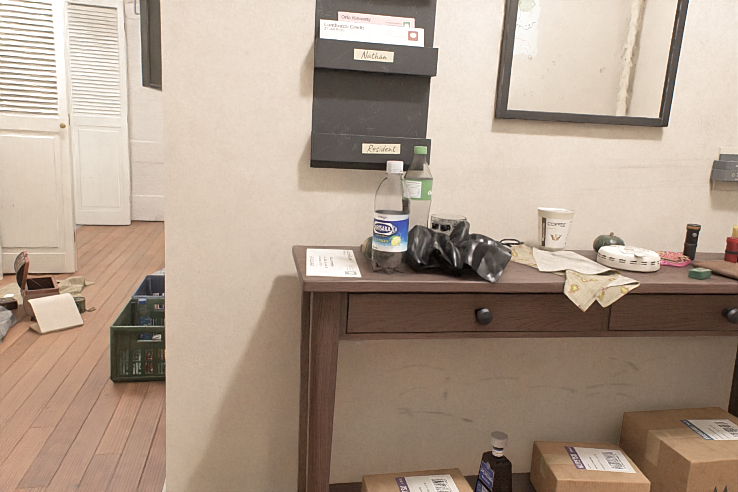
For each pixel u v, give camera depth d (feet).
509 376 5.367
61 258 12.922
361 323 3.857
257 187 4.610
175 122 4.404
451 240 4.204
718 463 4.621
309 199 4.704
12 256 12.661
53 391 7.694
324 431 3.923
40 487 5.779
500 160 4.935
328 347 3.800
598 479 4.591
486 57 4.738
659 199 5.284
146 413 7.249
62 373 8.218
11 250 12.660
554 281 3.938
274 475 5.132
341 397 5.102
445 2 4.592
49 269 12.903
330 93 4.562
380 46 4.417
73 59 17.453
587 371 5.508
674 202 5.317
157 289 10.462
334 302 3.745
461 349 5.223
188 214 4.554
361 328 3.864
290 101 4.525
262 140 4.545
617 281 3.975
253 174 4.584
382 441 5.261
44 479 5.901
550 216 4.663
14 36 11.906
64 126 12.323
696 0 4.969
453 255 3.876
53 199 12.654
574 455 4.901
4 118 12.113
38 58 12.112
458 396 5.312
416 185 4.379
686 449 4.732
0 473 5.971
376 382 5.135
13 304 10.619
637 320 4.240
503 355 5.313
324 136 4.473
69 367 8.415
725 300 4.341
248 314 4.801
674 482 4.726
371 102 4.634
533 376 5.414
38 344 9.166
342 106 4.599
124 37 17.754
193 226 4.580
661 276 4.266
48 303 9.845
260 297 4.791
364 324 3.862
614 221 5.246
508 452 5.527
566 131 4.992
